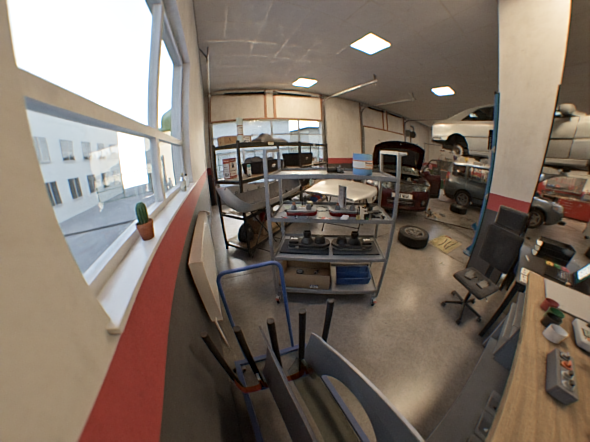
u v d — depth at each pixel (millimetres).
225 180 2805
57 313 121
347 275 2044
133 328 305
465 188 4403
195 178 2440
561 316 284
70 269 168
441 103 4487
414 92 4279
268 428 690
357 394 549
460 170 7870
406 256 2637
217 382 771
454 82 2727
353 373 581
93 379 131
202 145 4302
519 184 1105
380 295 1943
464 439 340
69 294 152
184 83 1690
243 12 1520
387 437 336
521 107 884
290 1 1370
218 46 2330
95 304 206
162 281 627
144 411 190
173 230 986
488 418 368
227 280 2429
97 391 127
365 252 1777
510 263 912
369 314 1697
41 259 118
